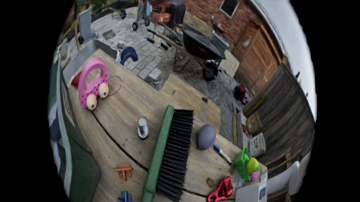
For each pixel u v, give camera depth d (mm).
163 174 153
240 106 2238
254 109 1625
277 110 929
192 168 228
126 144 188
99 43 507
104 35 1433
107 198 94
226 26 3388
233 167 277
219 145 302
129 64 1332
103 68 167
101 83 183
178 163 169
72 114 93
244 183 254
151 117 253
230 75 2949
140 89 280
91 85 152
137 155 189
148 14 2480
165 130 195
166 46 1888
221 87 2170
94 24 1557
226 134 1471
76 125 98
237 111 1978
